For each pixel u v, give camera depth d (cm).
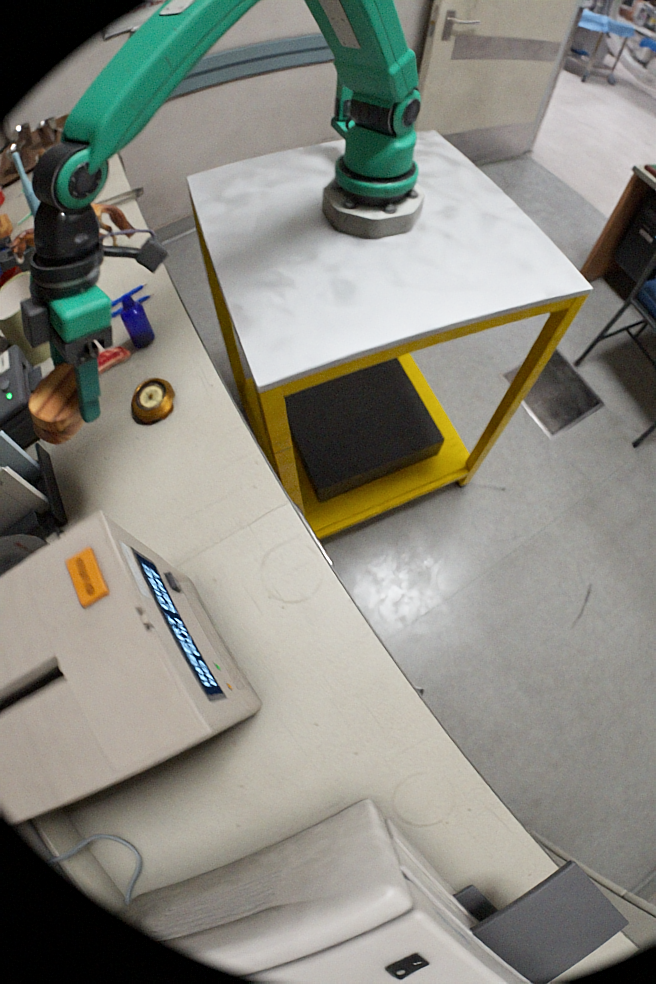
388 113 53.0
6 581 24.9
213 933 19.2
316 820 41.1
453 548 150.1
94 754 21.7
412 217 71.3
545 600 147.1
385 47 39.7
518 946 24.5
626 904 52.9
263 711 45.6
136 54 20.1
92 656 24.5
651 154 315.4
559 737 129.0
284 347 61.2
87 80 93.8
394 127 55.8
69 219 24.8
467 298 69.3
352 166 63.0
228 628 48.7
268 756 43.6
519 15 146.4
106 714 23.1
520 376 102.2
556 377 183.7
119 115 21.7
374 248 71.3
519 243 77.3
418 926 19.4
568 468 167.8
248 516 54.3
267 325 62.3
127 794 38.0
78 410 36.9
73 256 27.4
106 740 22.4
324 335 62.8
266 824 40.0
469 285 70.6
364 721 46.9
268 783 42.2
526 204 234.0
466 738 126.3
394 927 19.3
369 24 34.5
